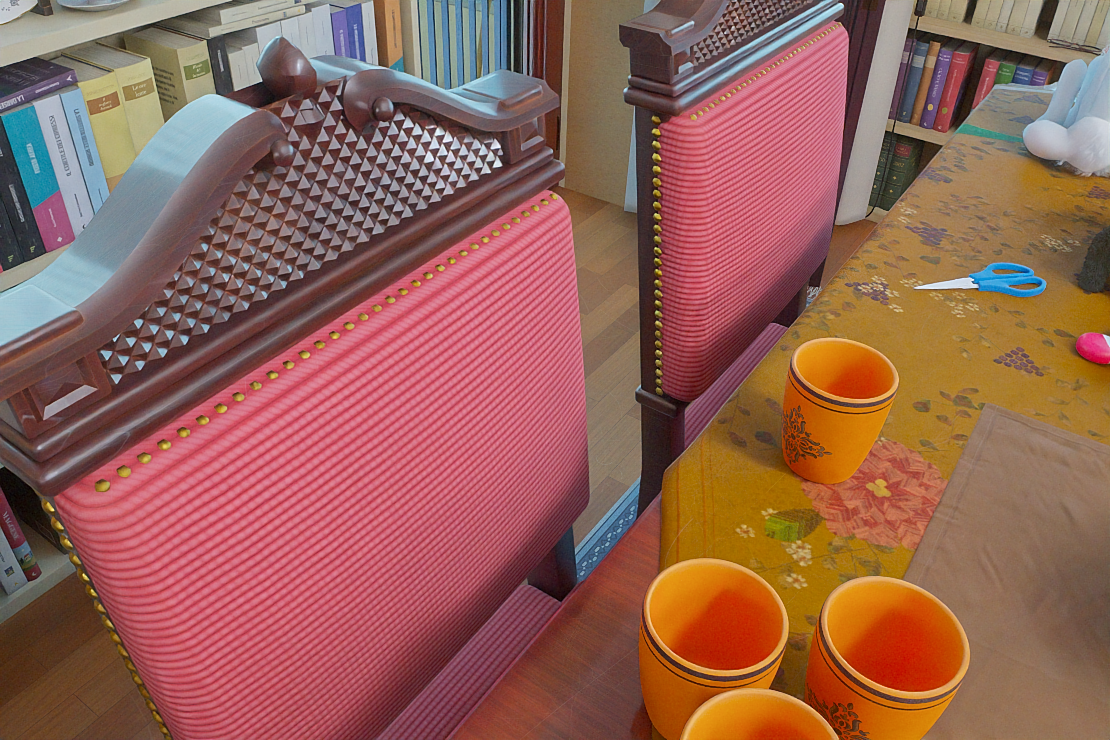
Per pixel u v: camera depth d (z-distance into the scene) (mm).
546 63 2463
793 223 1065
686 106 843
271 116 496
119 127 1326
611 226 2589
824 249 1257
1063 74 1126
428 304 600
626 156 2591
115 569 461
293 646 558
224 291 508
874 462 674
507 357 670
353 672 613
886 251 927
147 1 1297
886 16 2242
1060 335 817
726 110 888
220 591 504
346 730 633
